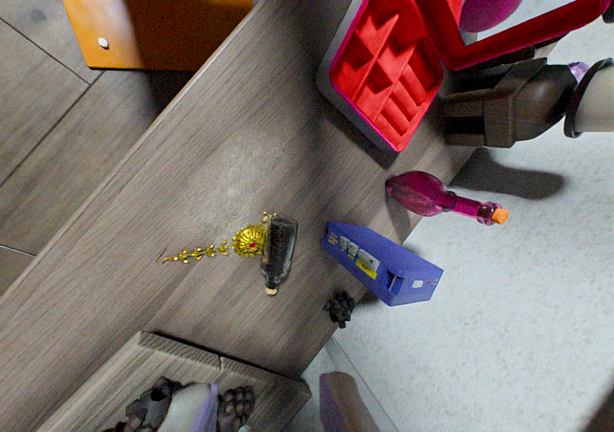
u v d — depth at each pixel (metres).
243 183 0.236
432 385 0.312
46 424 0.191
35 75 0.488
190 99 0.189
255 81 0.209
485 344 0.300
